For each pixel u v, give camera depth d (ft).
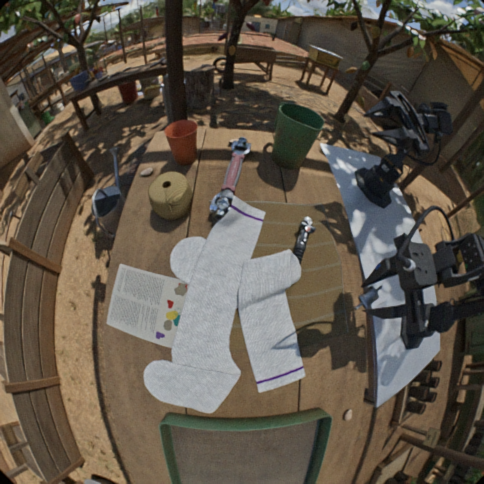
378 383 1.102
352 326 1.015
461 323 3.219
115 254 1.045
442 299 3.637
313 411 0.710
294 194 1.386
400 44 1.830
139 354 0.821
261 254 1.157
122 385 0.703
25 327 1.352
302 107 1.185
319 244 1.228
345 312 1.047
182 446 0.551
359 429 2.044
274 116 5.908
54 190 2.582
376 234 1.793
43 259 2.289
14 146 3.731
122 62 12.987
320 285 1.111
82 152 4.536
